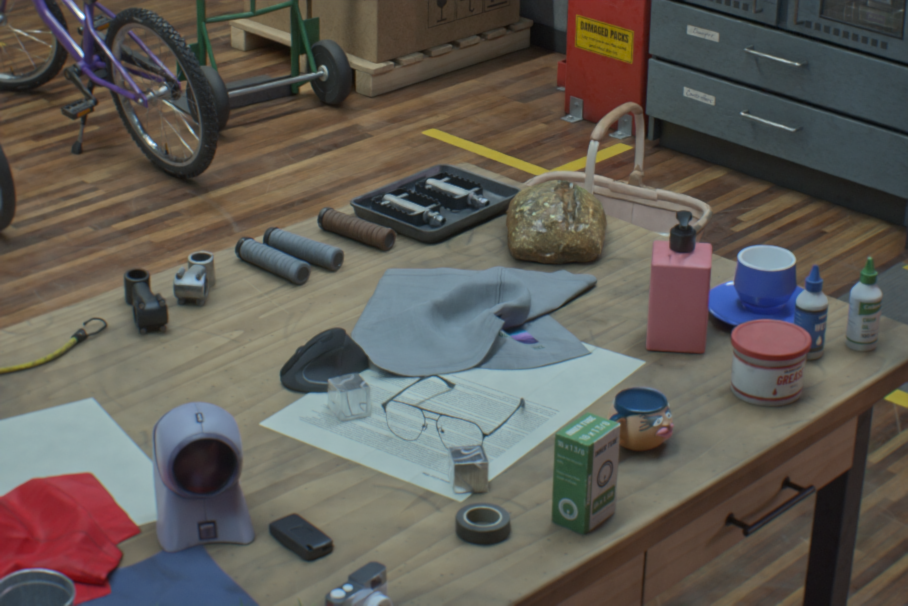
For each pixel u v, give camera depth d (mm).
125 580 1948
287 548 2025
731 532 2326
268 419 2294
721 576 3484
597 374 2427
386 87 5964
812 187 5242
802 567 3512
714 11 5609
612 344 2508
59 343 2460
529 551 2035
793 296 2622
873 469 3859
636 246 2808
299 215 5049
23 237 4854
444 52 6108
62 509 2021
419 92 5980
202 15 5607
